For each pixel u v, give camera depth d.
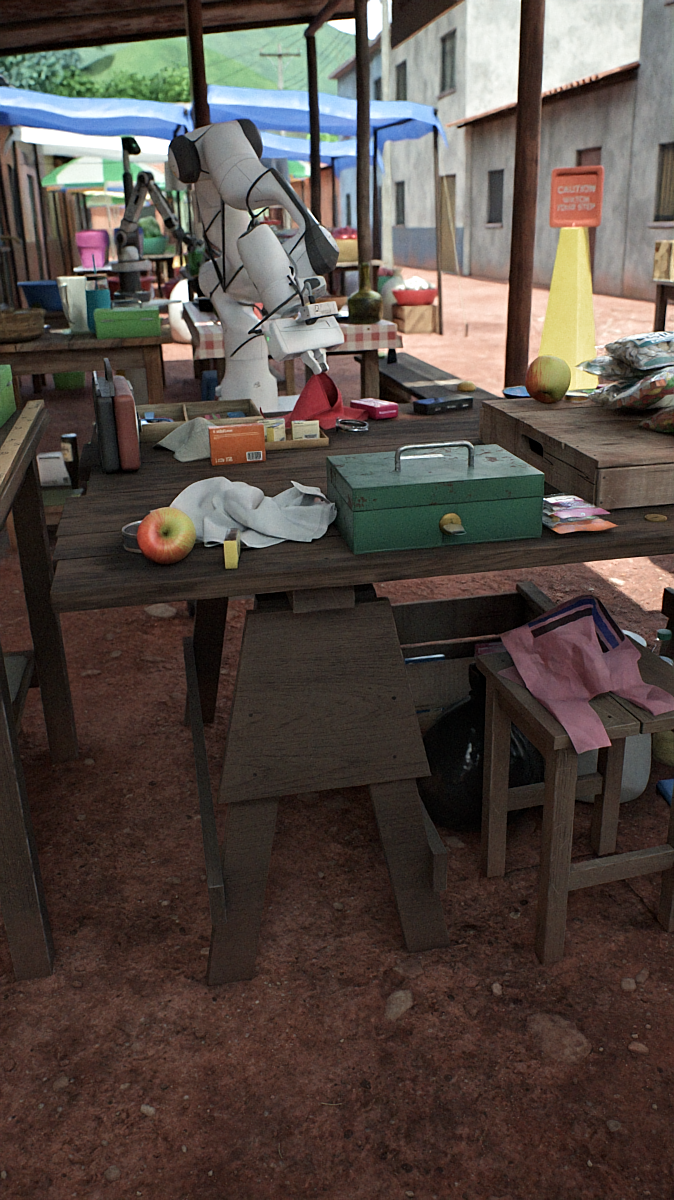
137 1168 1.172
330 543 1.233
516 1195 1.125
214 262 2.325
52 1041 1.362
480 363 7.601
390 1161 1.170
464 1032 1.358
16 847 1.383
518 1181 1.141
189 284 6.817
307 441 1.757
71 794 1.963
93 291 3.353
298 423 1.792
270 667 1.262
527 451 1.579
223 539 1.232
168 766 2.051
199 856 1.755
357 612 1.259
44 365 3.253
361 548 1.187
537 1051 1.319
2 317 3.128
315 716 1.302
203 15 6.281
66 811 1.906
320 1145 1.195
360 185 5.558
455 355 8.105
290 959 1.504
